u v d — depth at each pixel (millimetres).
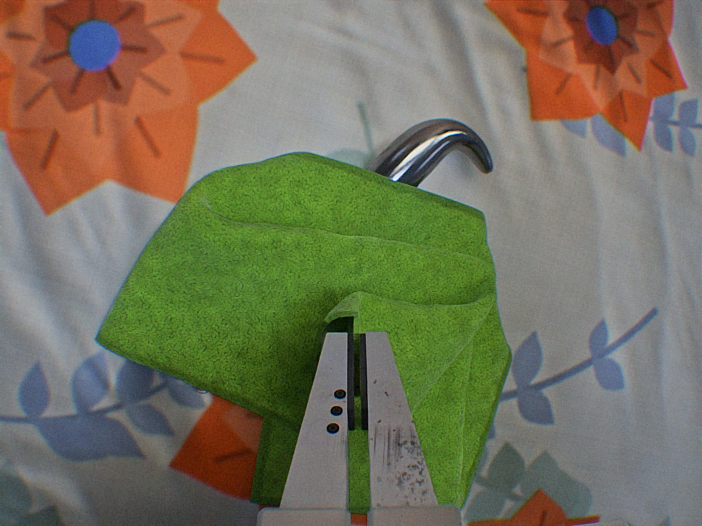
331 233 221
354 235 231
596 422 290
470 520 274
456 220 249
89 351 224
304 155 229
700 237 301
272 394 240
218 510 241
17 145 210
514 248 269
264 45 233
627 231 286
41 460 220
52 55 211
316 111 241
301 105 239
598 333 286
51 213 216
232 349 232
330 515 126
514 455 278
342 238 221
